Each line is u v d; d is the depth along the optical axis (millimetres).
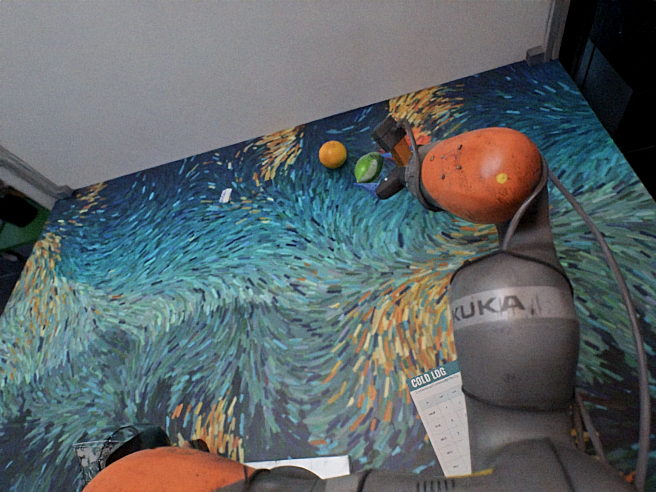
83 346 1068
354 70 1142
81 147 1342
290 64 1116
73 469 878
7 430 994
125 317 1078
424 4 994
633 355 670
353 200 1052
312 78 1158
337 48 1082
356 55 1103
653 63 1308
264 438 785
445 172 496
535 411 399
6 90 1144
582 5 1244
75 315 1143
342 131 1219
